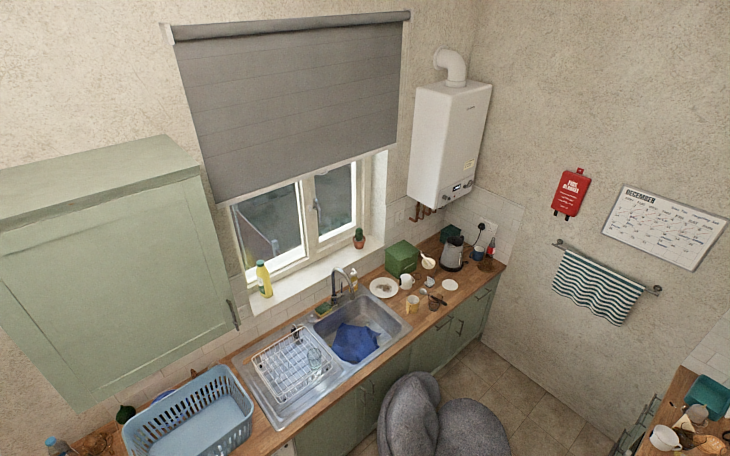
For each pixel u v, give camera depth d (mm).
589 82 1833
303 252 2361
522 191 2345
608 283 2053
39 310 1013
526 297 2636
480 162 2508
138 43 1143
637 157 1795
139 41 1142
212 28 1209
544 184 2214
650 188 1802
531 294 2593
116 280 1117
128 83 1172
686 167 1664
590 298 2191
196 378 1665
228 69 1341
